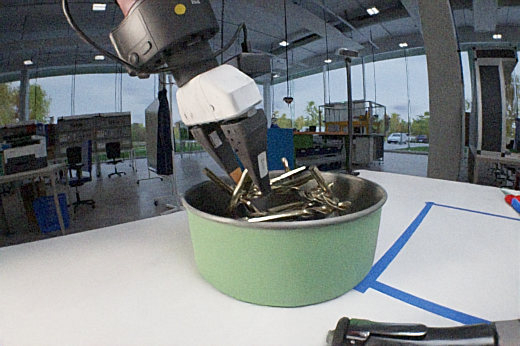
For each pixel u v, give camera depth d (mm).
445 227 309
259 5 6835
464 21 6502
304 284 172
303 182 318
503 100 1255
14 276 149
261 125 192
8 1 2597
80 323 128
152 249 283
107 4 5608
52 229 1766
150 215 2477
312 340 142
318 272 171
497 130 1359
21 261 184
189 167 6996
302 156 4097
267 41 11844
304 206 311
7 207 2368
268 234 162
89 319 136
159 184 4355
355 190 324
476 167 1561
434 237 282
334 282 179
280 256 165
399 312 157
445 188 560
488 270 176
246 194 290
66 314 132
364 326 115
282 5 6874
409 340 97
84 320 133
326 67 15098
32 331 94
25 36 4781
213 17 171
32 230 1690
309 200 312
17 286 136
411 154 10303
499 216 311
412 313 152
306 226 155
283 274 169
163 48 157
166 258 262
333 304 181
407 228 325
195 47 174
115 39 153
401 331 102
